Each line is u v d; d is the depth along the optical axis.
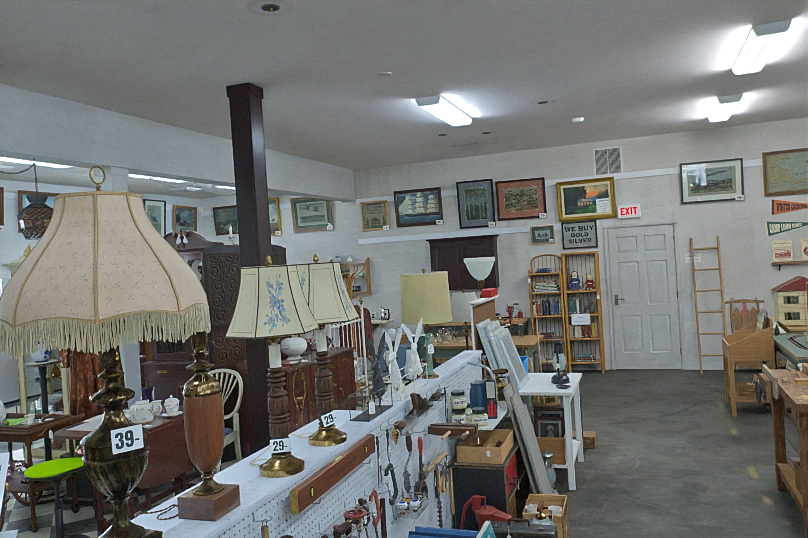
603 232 9.677
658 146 9.405
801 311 8.609
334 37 4.435
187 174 6.974
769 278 8.991
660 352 9.483
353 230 11.022
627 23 4.545
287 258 11.454
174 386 7.381
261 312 2.324
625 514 4.514
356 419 3.140
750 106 7.787
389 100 6.306
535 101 6.760
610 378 9.081
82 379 5.455
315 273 2.717
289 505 2.371
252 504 2.137
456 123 7.267
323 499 2.611
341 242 11.102
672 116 8.086
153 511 2.128
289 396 5.728
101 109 5.914
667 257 9.412
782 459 4.747
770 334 6.643
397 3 3.915
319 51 4.709
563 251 9.889
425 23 4.281
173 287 1.627
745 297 9.095
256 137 5.455
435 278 3.994
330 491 2.526
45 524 5.039
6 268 8.417
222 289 6.029
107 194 1.650
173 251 1.766
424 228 10.606
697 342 9.314
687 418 6.819
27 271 1.565
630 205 9.510
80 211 1.627
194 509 2.027
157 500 5.095
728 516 4.381
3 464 1.312
